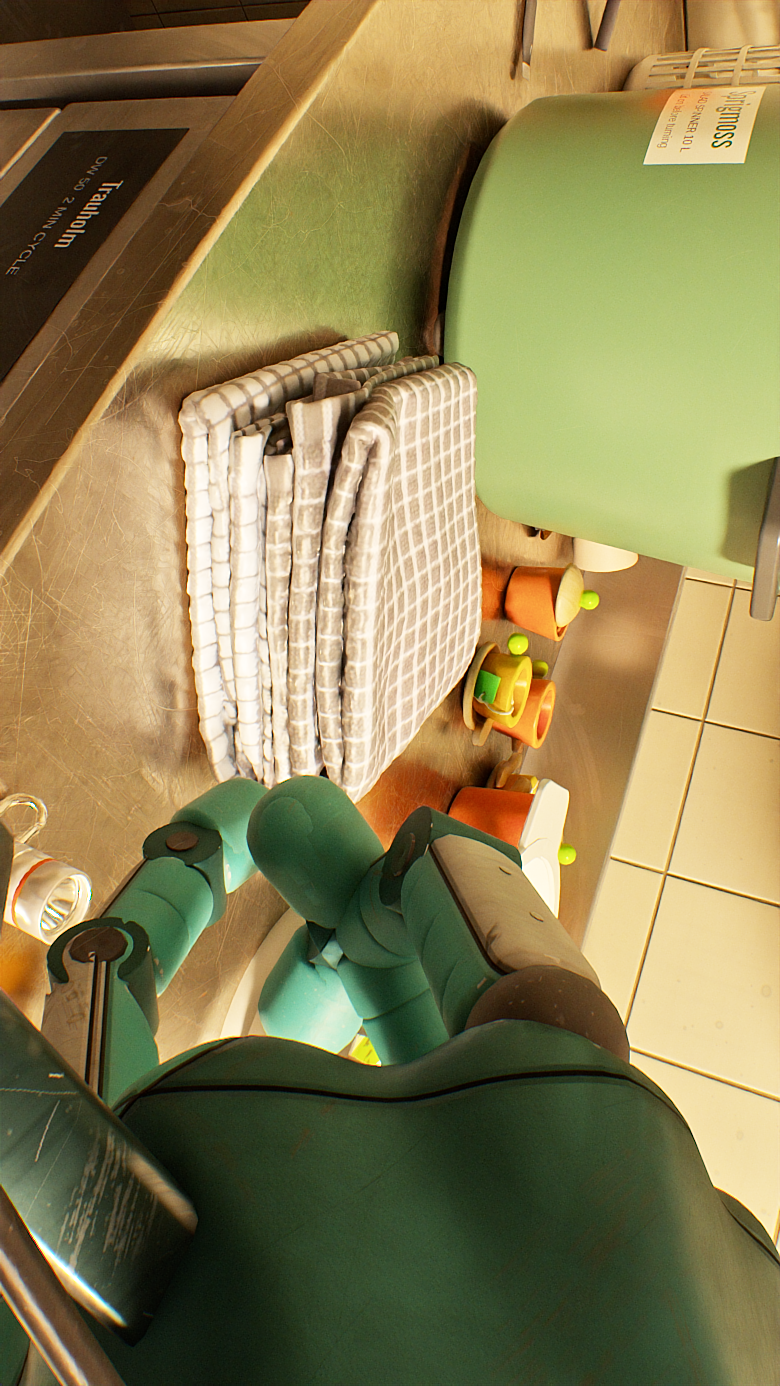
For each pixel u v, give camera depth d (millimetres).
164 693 358
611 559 863
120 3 1207
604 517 528
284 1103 88
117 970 154
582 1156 84
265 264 374
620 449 484
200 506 346
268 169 365
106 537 315
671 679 918
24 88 531
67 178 458
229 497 342
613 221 464
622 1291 76
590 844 825
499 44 556
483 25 530
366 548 330
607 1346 73
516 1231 79
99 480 308
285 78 395
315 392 351
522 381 495
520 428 509
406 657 396
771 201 431
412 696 406
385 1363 69
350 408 337
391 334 438
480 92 541
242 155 367
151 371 323
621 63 816
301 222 393
